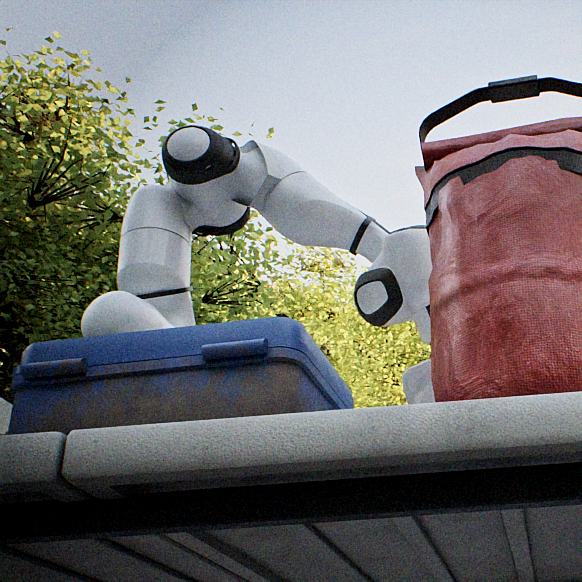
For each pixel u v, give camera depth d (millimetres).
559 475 735
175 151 1358
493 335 775
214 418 776
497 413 693
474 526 960
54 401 803
